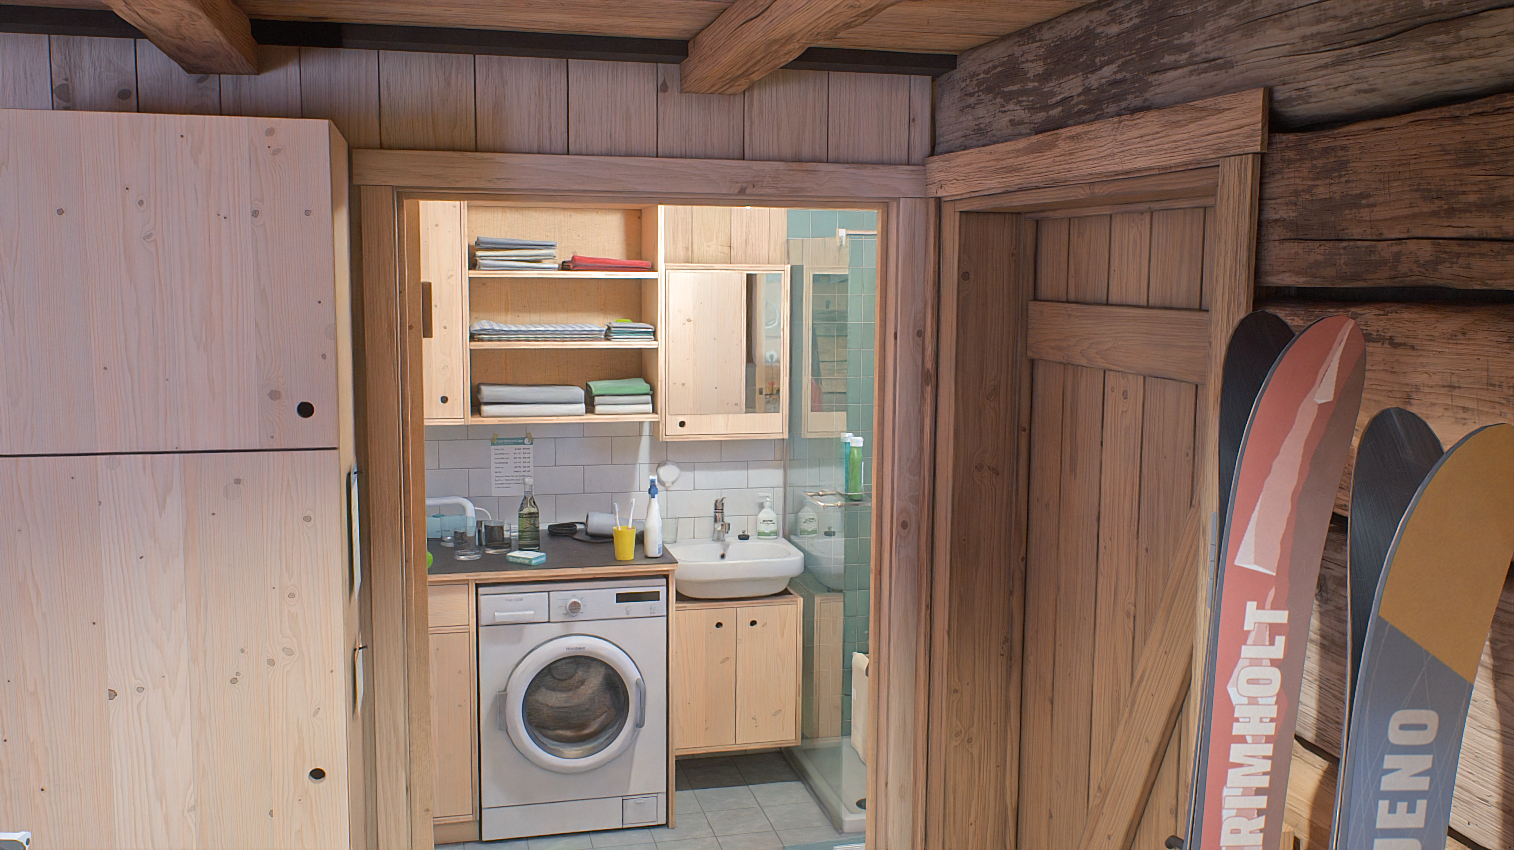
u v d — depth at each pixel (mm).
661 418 4433
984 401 2532
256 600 1992
